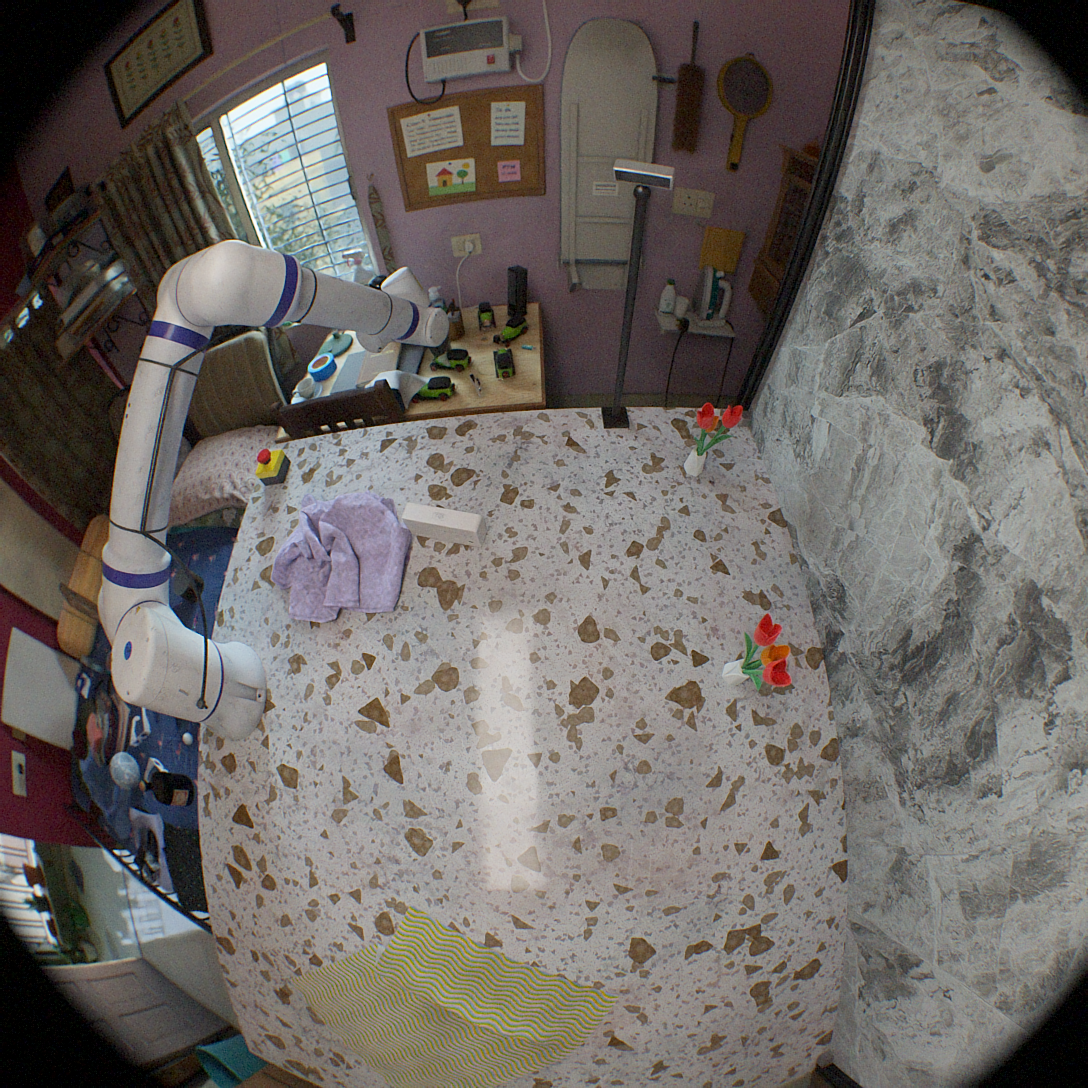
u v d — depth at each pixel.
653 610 0.667
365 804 0.497
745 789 0.515
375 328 0.698
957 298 0.244
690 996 0.328
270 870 0.404
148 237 0.590
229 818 0.437
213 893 0.338
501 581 0.692
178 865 0.496
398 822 0.488
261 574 0.688
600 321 1.570
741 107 0.704
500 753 0.553
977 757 0.235
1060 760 0.109
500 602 0.674
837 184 0.369
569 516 0.756
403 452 0.837
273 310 0.434
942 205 0.202
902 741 0.380
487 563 0.709
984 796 0.202
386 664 0.615
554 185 1.033
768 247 1.066
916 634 0.386
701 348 1.701
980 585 0.276
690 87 0.655
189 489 1.048
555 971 0.370
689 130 0.793
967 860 0.185
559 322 1.565
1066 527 0.150
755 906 0.409
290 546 0.660
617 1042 0.282
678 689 0.601
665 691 0.600
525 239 1.216
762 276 1.147
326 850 0.446
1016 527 0.221
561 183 0.994
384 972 0.333
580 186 1.006
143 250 0.617
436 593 0.680
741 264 1.296
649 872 0.458
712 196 1.043
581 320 1.562
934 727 0.323
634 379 1.871
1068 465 0.141
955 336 0.268
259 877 0.390
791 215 1.060
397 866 0.450
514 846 0.481
